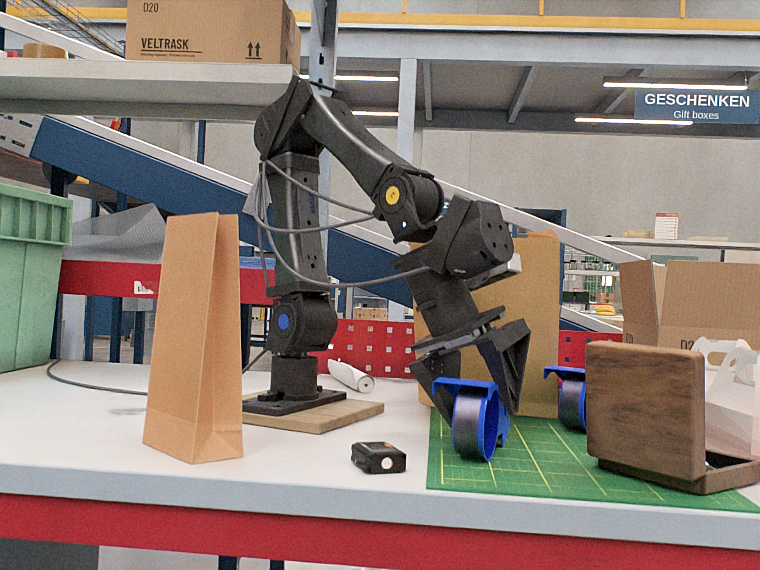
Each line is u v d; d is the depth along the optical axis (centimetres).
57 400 102.6
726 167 1758.8
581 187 1787.3
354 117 96.7
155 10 138.2
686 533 64.0
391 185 85.0
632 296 117.3
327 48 144.2
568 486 69.3
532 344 101.4
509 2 1801.0
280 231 88.8
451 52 735.9
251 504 67.2
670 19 713.8
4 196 120.5
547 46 728.0
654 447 69.7
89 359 530.4
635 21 716.6
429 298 82.8
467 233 78.1
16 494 69.8
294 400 97.2
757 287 102.6
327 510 66.7
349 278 193.1
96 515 69.1
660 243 695.8
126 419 91.8
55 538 69.4
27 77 134.8
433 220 88.1
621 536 64.5
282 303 97.1
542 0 722.4
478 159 1807.9
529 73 804.1
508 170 1801.9
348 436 88.2
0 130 200.7
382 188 85.9
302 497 66.8
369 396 120.1
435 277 82.3
